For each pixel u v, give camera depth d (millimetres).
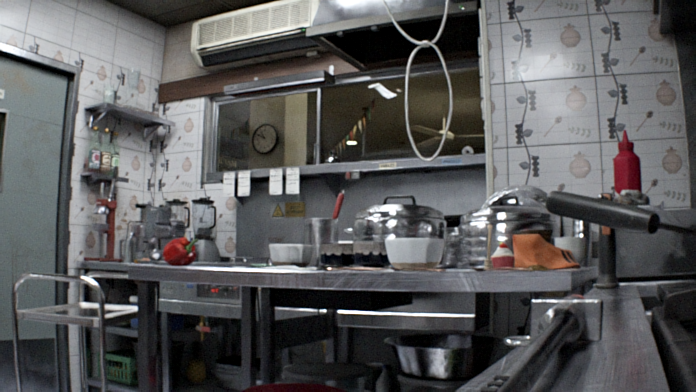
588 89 2321
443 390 3032
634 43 2247
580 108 2330
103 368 2068
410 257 1403
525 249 1425
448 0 2537
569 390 204
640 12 2242
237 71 3972
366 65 3560
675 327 321
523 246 1430
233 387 3310
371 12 2875
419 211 2151
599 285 979
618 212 485
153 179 4209
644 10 2234
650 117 2197
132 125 4033
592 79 2317
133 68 4045
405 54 3452
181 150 4139
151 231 3305
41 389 3213
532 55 2438
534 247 1439
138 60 4090
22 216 3224
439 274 1265
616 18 2288
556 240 1762
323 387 1894
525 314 2342
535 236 1471
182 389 3389
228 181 3476
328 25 2952
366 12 2888
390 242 1433
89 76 3673
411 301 2415
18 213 3197
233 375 3285
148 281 1643
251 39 3698
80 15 3584
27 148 3274
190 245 1740
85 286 3486
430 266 1423
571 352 295
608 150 2264
